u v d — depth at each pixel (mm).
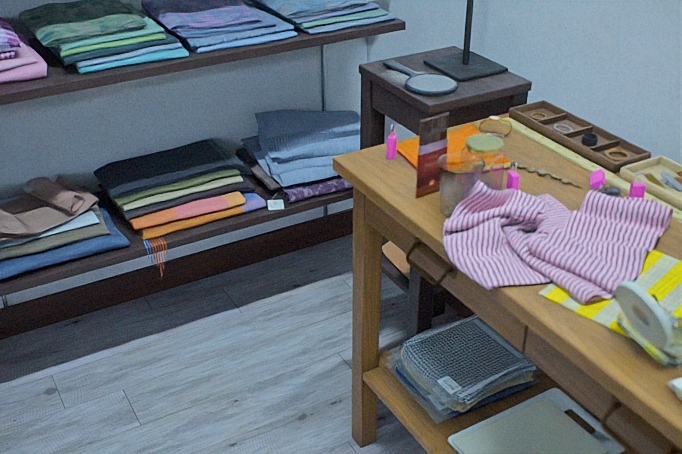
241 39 1927
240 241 2579
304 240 2705
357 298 1744
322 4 2058
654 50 1561
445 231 1354
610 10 1630
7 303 2270
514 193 1367
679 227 1373
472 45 2047
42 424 2022
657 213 1346
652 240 1308
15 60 1721
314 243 2733
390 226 1535
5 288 1863
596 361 1079
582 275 1209
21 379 2165
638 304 1051
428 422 1694
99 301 2416
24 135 2094
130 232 2067
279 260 2658
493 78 1835
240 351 2265
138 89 2193
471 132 1653
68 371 2193
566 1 1729
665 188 1482
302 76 2432
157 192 2087
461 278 1366
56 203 1979
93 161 2221
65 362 2225
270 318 2393
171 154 2234
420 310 1982
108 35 1806
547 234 1339
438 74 1826
